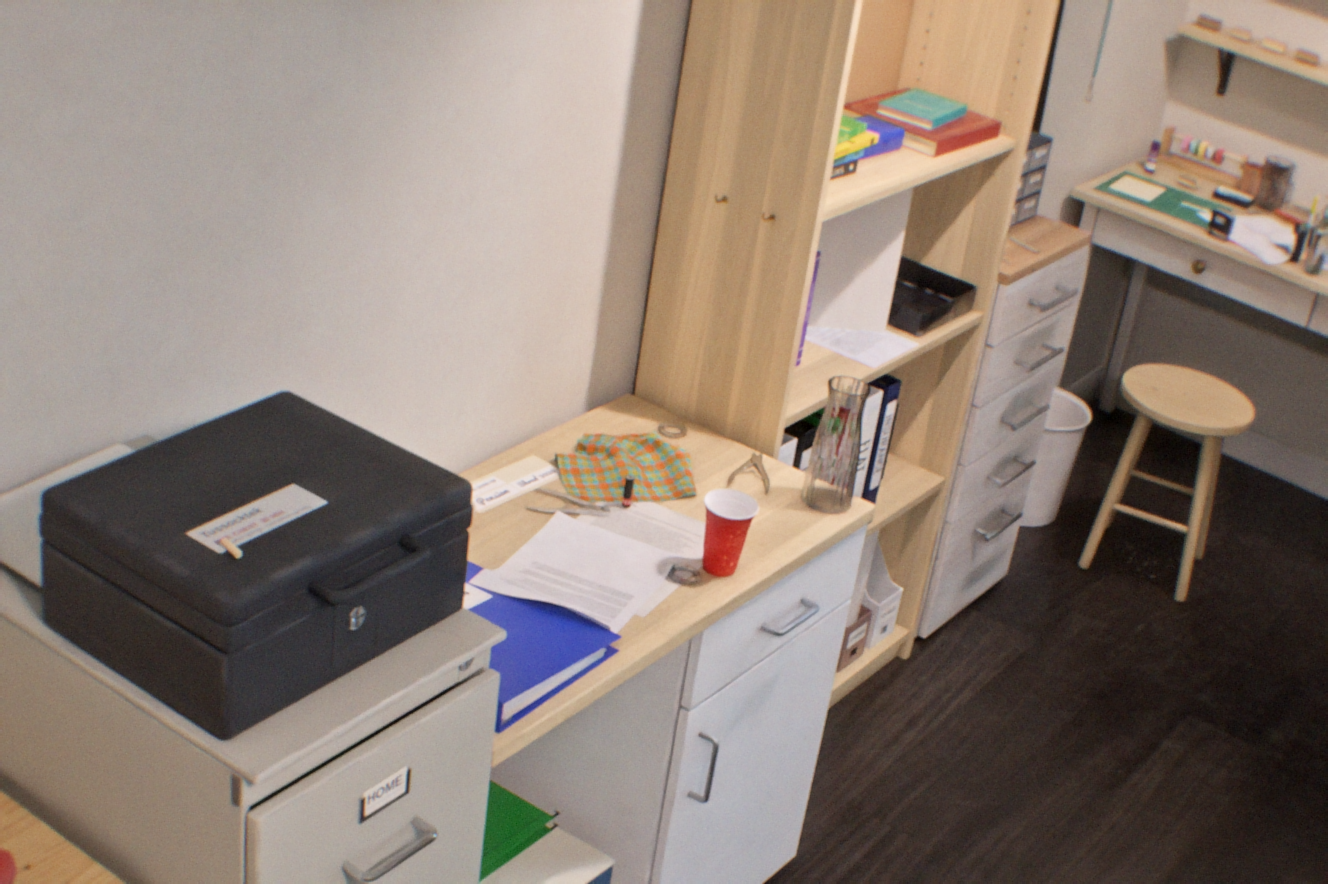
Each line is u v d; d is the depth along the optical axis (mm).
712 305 3159
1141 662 4274
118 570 1864
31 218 2080
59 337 2194
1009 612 4369
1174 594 4560
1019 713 4028
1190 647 4363
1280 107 4828
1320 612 4602
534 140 2809
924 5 3540
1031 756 3901
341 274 2578
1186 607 4516
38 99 2014
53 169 2077
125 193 2185
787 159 2972
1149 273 5175
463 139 2671
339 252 2555
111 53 2073
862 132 3193
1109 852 3668
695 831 3042
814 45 2868
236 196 2344
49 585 1948
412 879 2163
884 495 3807
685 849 3039
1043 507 4707
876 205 3421
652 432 3090
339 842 2005
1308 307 4416
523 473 3007
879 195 3161
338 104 2426
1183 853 3699
